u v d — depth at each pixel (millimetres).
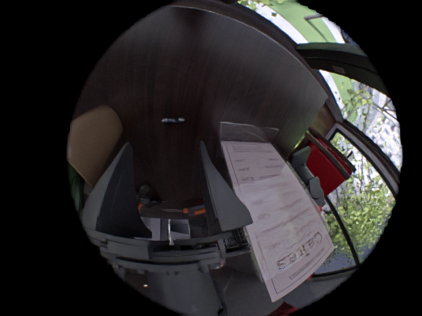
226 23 54
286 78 117
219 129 156
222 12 234
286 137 207
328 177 436
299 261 53
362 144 874
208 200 69
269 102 142
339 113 1009
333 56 245
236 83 113
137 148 131
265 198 104
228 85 113
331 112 1144
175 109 115
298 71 109
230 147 158
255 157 153
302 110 165
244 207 61
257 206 95
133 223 57
